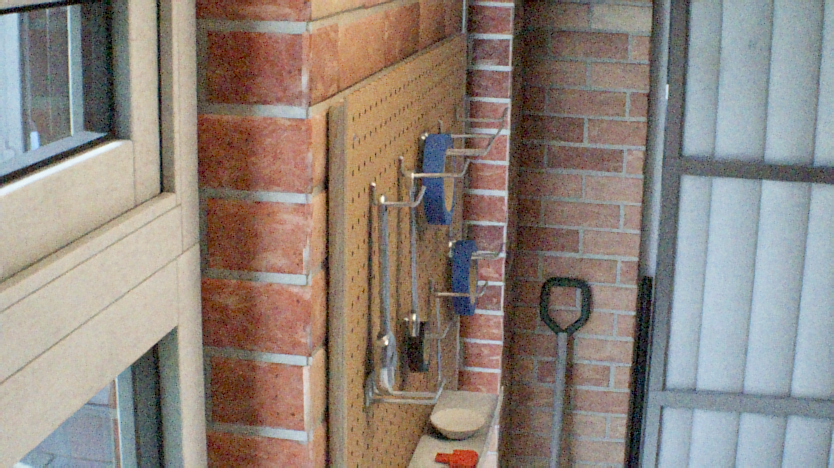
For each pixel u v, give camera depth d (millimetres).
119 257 915
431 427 1663
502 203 2929
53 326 807
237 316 1106
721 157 3204
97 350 882
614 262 3242
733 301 3285
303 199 1071
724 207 3233
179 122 1027
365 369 1236
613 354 3300
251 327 1106
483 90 2876
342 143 1111
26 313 767
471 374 3046
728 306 3291
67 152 885
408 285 1463
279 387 1115
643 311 3272
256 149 1065
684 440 3404
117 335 918
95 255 873
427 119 1531
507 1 2817
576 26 3121
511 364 3333
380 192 1261
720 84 3167
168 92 1009
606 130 3166
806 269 3228
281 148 1061
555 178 3223
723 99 3168
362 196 1174
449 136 1504
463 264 1768
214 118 1068
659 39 3142
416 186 1479
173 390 1069
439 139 1474
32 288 774
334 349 1159
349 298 1143
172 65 1003
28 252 796
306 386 1107
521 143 3222
